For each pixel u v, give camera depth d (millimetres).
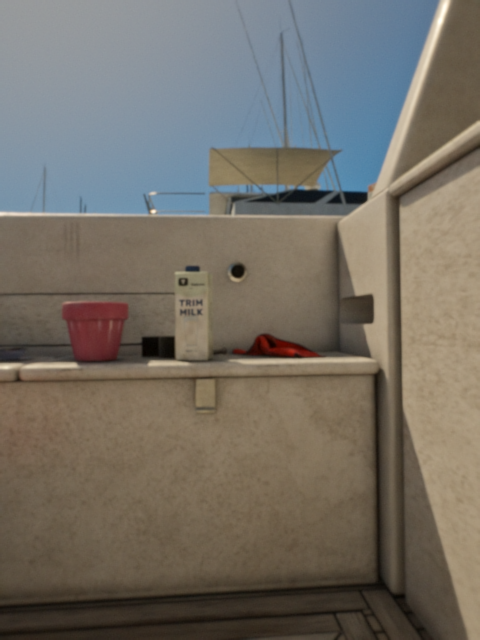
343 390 1016
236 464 994
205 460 988
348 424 1016
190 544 983
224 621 892
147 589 974
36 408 960
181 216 1290
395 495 966
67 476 963
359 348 1146
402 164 981
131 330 1269
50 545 959
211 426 990
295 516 1003
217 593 984
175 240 1283
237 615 910
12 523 953
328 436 1012
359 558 1014
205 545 986
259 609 928
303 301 1312
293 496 1004
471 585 714
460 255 735
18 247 1247
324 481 1010
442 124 986
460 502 742
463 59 991
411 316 905
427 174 820
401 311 952
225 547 990
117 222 1270
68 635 857
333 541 1010
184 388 986
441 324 794
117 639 844
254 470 997
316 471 1009
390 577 974
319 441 1010
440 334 798
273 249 1306
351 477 1015
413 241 894
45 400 961
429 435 839
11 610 933
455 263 749
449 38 988
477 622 699
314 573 1005
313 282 1315
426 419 850
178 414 985
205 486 988
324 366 989
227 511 991
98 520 968
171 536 980
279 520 1000
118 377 954
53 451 962
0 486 952
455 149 715
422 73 1005
